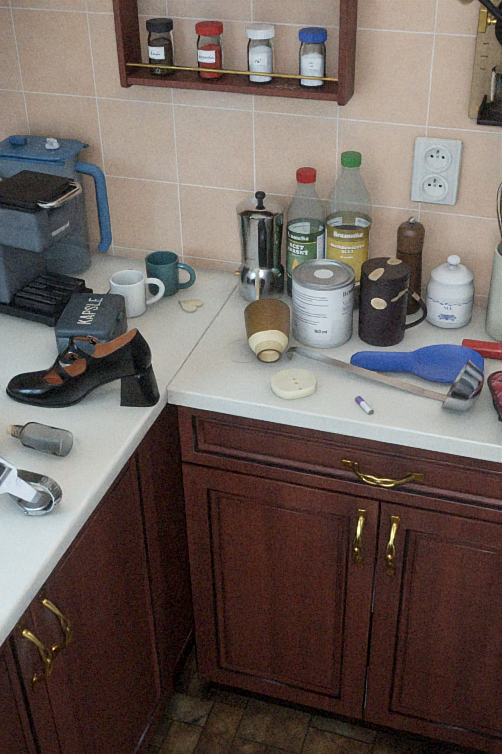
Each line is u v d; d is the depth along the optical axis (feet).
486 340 5.378
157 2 5.315
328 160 5.509
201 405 5.028
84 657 4.840
